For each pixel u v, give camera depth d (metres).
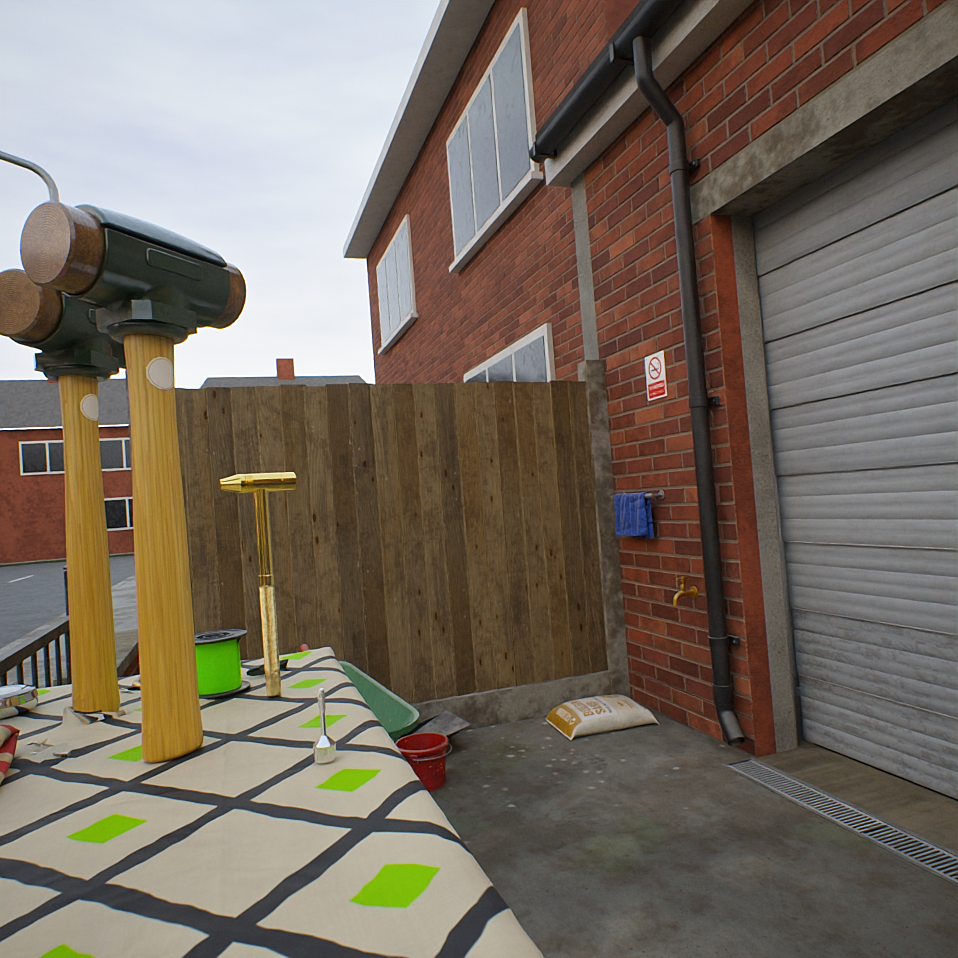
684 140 2.798
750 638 2.709
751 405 2.765
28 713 0.528
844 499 2.526
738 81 2.552
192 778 0.369
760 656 2.719
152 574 0.399
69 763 0.407
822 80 2.202
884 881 1.821
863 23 2.053
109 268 0.373
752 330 2.785
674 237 2.973
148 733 0.394
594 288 3.638
